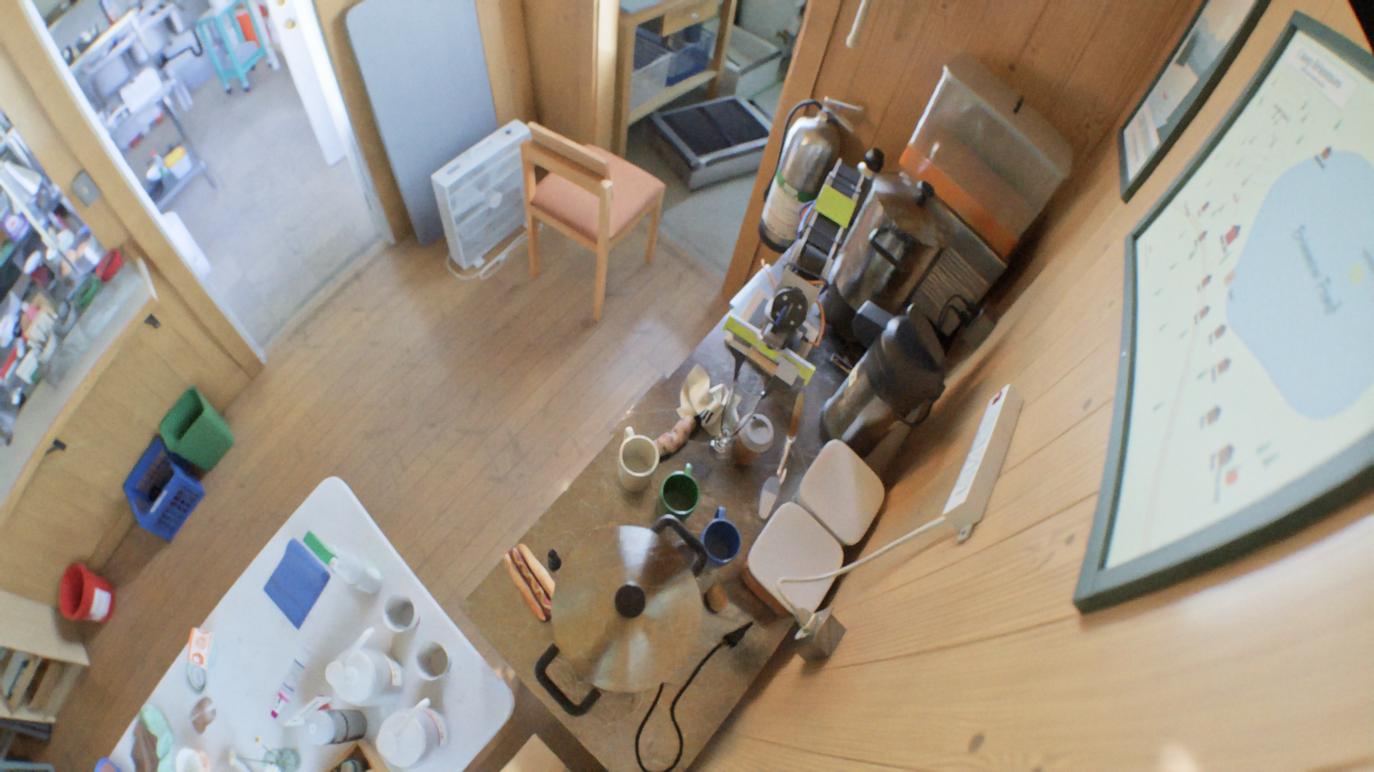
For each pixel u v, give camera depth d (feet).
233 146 9.323
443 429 7.064
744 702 3.404
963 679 1.294
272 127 9.475
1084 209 2.337
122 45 7.288
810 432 3.946
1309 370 0.316
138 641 5.817
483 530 6.645
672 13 6.641
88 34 3.986
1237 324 0.602
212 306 5.804
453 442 7.009
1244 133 0.565
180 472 6.099
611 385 7.360
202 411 6.497
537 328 7.624
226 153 9.247
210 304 5.755
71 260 4.257
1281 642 0.288
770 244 5.777
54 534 4.939
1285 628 0.288
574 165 5.600
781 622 3.479
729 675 3.359
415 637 3.859
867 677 1.961
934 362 2.806
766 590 3.285
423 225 7.709
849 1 3.435
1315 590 0.237
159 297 4.988
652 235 7.509
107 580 5.980
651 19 6.810
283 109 9.718
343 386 7.237
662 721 3.254
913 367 2.831
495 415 7.154
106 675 5.574
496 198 7.323
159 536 6.072
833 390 4.079
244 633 3.764
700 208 8.579
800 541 3.309
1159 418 0.888
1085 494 1.166
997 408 2.076
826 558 3.278
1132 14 1.503
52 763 4.900
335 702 3.655
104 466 5.412
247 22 9.710
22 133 2.169
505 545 6.596
